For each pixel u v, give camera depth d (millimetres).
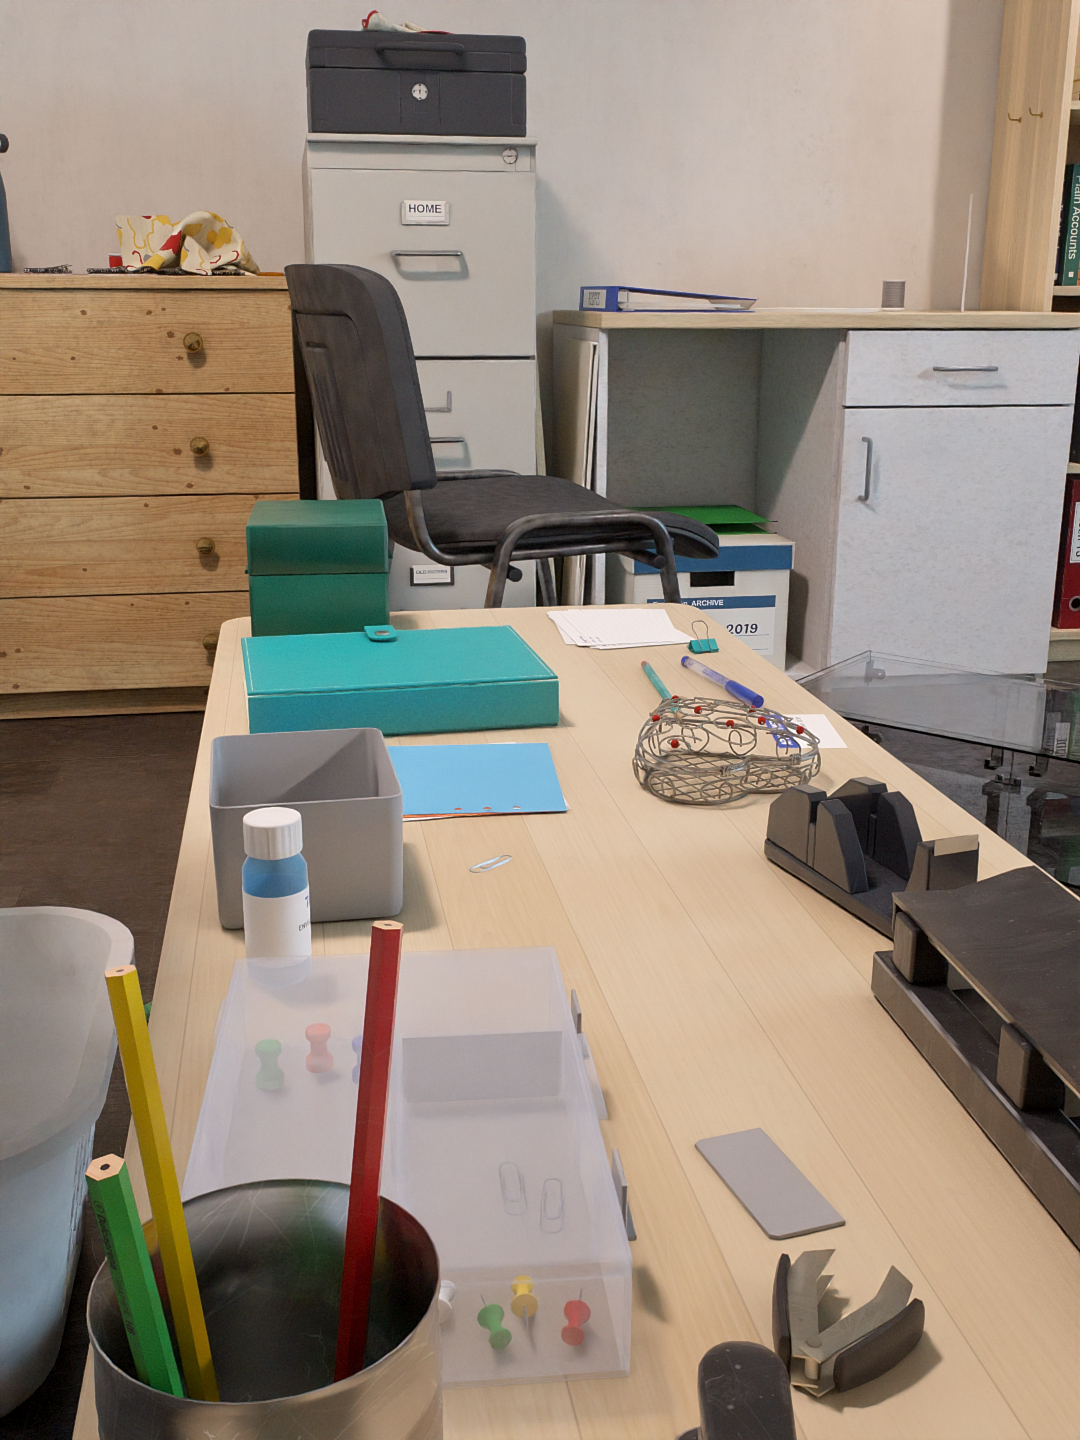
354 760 887
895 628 2884
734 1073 630
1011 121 3060
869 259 3184
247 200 2938
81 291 2526
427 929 772
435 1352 345
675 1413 439
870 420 2758
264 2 2845
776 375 3084
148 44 2831
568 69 2973
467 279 2464
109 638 2698
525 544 1921
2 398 2552
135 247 2579
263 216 2951
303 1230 389
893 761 1052
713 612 2861
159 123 2872
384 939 359
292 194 2949
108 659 2708
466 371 2505
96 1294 346
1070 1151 532
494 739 1101
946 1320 479
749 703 1187
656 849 884
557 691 1125
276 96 2894
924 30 3071
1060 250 3046
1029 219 3005
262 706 1077
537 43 2949
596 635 1424
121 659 2712
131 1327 312
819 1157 569
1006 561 2885
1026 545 2882
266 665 1153
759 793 982
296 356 3037
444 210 2425
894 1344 453
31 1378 1053
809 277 3173
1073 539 3149
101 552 2653
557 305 3098
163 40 2833
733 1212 535
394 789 799
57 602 2664
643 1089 617
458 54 2404
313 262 2416
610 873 847
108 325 2549
